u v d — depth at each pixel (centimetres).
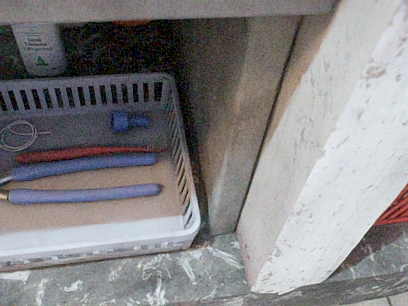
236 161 35.9
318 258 38.9
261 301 47.4
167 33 68.3
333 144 23.9
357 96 20.9
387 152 25.5
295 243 35.7
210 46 37.2
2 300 41.7
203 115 44.0
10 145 52.3
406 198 42.9
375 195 30.4
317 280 44.5
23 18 18.5
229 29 30.0
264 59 26.8
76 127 54.8
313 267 40.6
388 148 25.2
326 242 36.4
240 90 29.0
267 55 26.6
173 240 41.4
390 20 17.4
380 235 49.3
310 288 46.3
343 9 20.8
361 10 19.3
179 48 58.7
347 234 35.7
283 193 31.7
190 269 45.1
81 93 59.0
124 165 51.1
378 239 49.0
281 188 32.0
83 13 18.8
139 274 44.3
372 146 24.7
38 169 48.8
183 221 47.0
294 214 31.0
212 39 36.1
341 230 34.8
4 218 46.4
